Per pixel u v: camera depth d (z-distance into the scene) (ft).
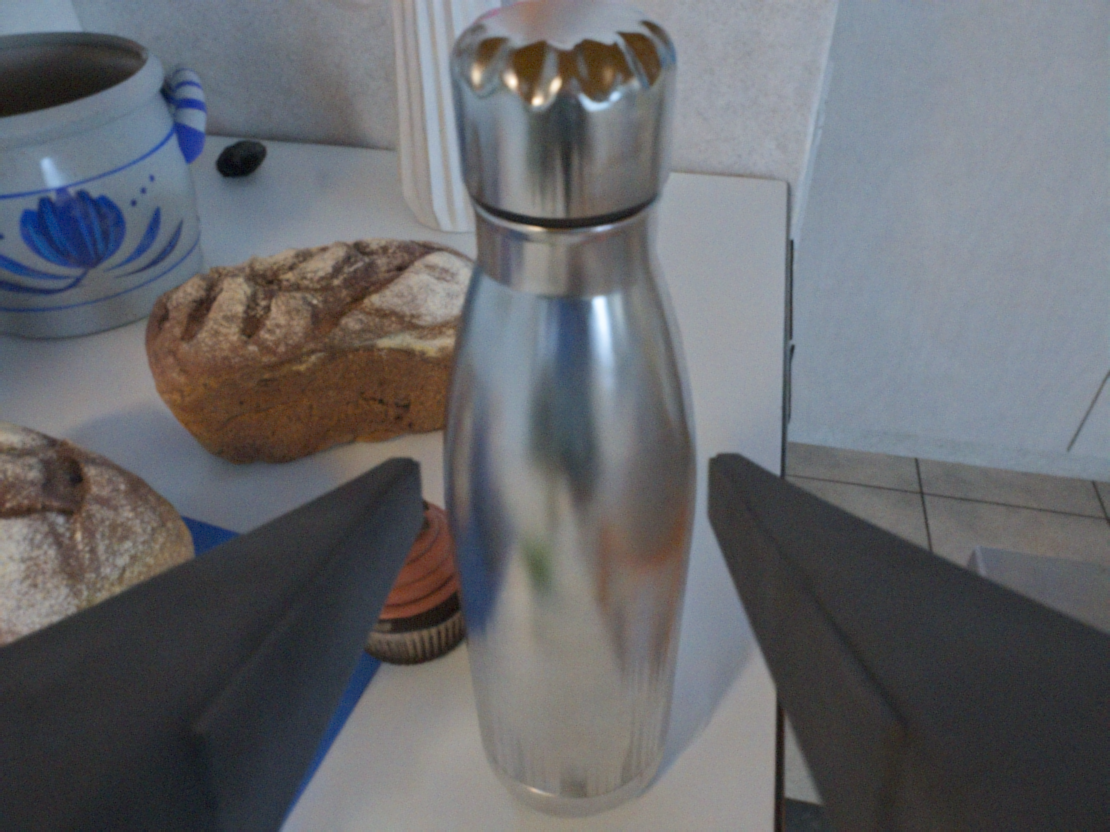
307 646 0.237
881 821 0.178
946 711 0.173
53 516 0.921
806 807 3.464
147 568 0.968
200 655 0.203
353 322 1.226
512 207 0.496
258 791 0.201
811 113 2.156
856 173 3.703
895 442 5.025
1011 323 4.012
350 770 1.007
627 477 0.603
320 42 2.317
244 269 1.320
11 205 1.479
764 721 1.048
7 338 1.721
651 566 0.670
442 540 1.046
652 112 0.474
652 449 0.605
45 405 1.552
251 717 0.197
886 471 4.986
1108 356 4.018
